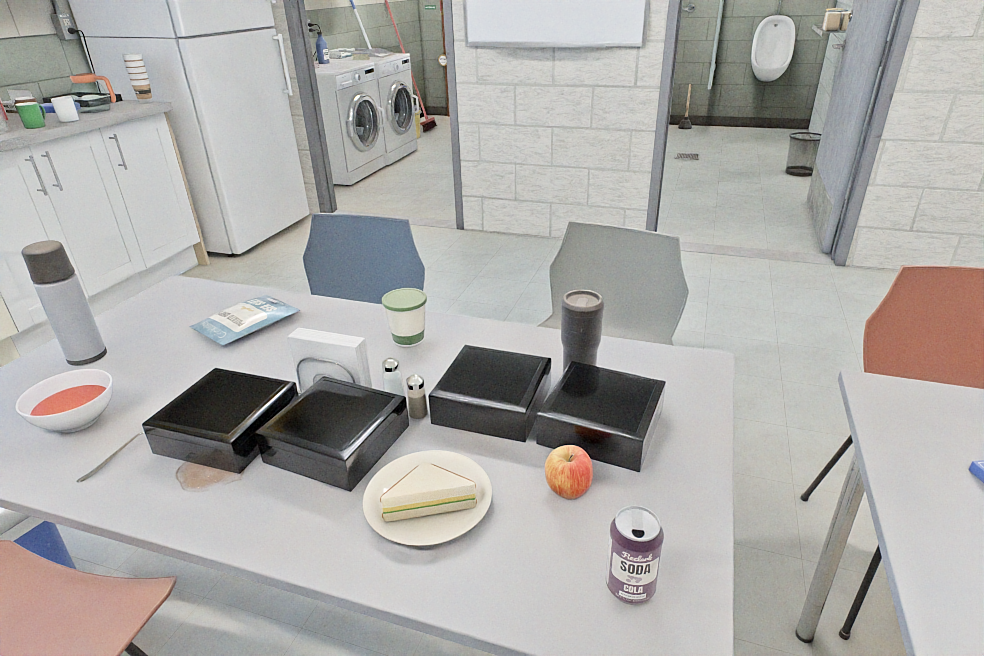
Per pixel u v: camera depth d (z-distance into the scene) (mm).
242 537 925
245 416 1062
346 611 1639
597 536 908
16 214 2629
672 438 1094
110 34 3252
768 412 2322
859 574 1701
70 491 1020
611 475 1017
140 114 3065
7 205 2592
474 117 3703
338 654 1536
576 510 953
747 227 3973
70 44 3330
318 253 2028
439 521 933
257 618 1629
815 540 1803
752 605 1625
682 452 1061
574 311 1164
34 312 2747
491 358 1202
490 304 3139
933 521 920
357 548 901
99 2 3182
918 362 1608
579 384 1119
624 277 1853
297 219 4170
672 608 804
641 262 1812
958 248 3220
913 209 3198
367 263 2015
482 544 901
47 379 1187
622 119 3440
